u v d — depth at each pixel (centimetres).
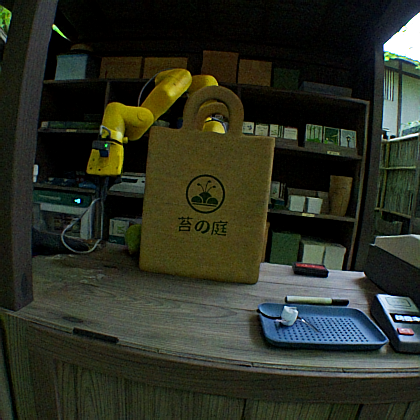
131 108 94.0
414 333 40.9
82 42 253.8
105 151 86.6
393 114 876.7
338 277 78.4
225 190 67.1
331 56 210.2
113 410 40.4
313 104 195.3
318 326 48.0
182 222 68.6
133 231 82.4
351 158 180.0
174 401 39.0
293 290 66.8
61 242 76.5
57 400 40.6
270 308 53.8
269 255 195.0
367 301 61.6
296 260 188.8
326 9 175.9
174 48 223.9
